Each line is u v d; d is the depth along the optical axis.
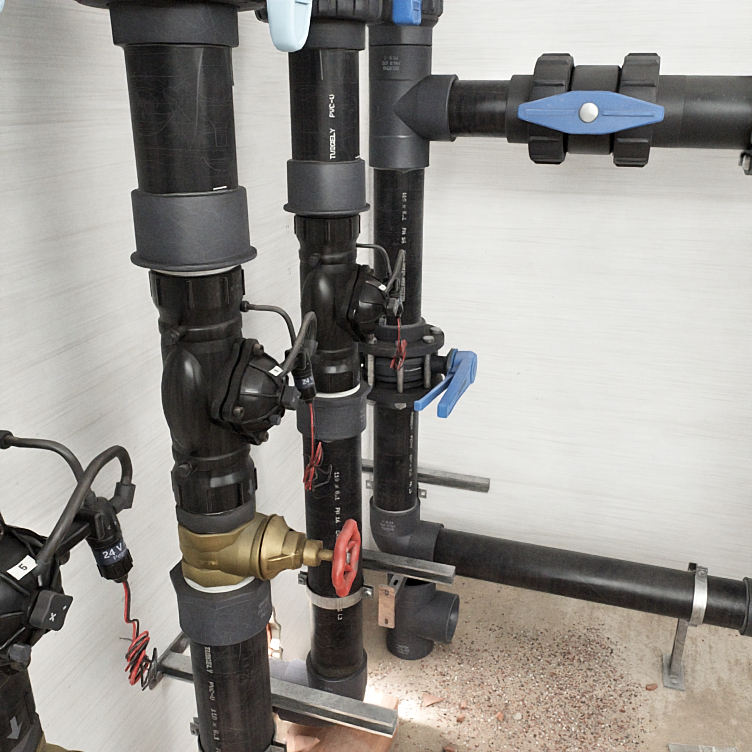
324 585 1.438
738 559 2.042
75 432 1.000
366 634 2.069
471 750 1.704
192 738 1.416
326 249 1.207
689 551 2.079
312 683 1.540
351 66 1.121
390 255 1.599
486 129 1.462
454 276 2.022
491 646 2.025
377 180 1.564
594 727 1.766
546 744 1.720
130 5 0.718
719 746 1.712
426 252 2.024
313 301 1.225
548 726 1.768
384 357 1.663
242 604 0.978
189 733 1.402
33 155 0.873
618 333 1.935
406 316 1.649
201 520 0.936
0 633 0.508
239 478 0.934
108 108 0.988
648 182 1.789
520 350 2.035
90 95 0.952
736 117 1.299
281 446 1.659
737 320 1.832
